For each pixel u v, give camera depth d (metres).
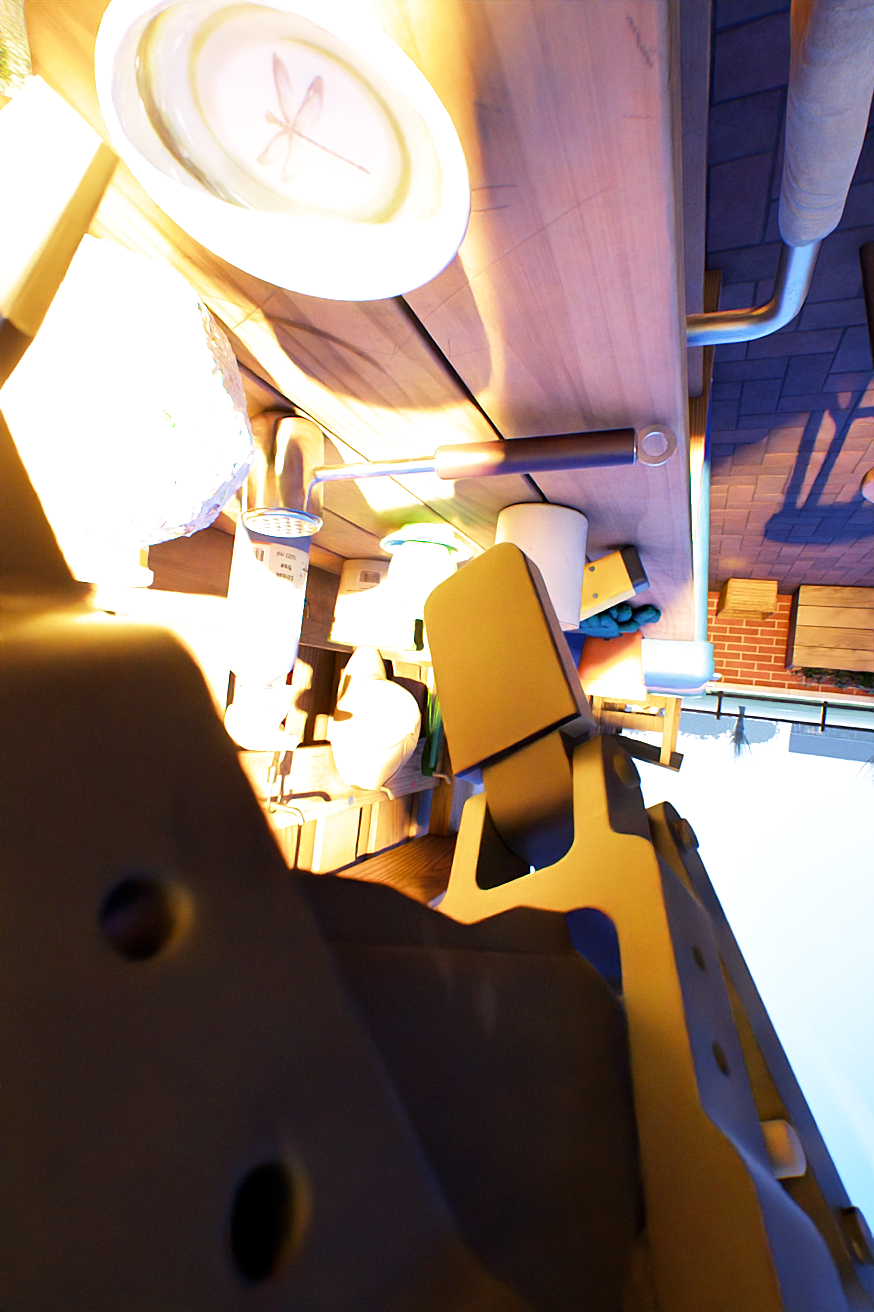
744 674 4.484
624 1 0.133
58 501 0.215
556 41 0.142
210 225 0.188
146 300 0.207
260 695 0.608
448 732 0.095
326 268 0.205
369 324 0.264
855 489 2.334
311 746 0.955
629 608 0.898
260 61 0.146
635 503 0.459
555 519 0.479
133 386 0.203
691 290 0.946
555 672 0.087
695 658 1.513
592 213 0.190
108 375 0.197
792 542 3.110
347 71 0.146
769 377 1.641
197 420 0.222
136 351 0.201
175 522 0.244
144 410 0.208
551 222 0.195
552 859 0.087
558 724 0.084
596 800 0.072
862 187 1.042
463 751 0.092
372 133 0.161
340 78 0.148
